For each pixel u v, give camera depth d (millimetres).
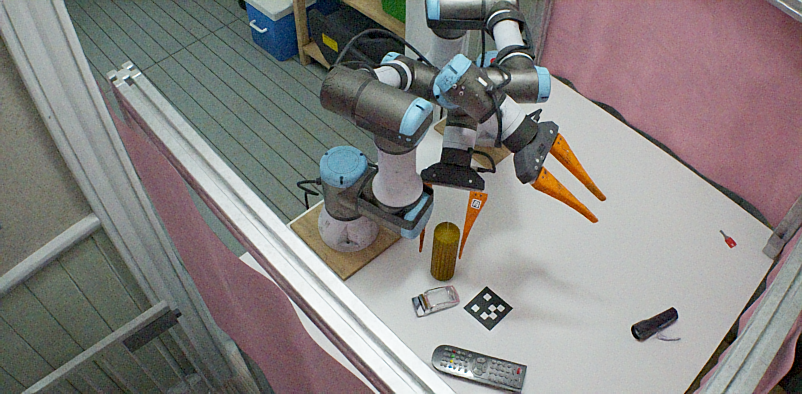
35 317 1183
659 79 1382
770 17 1067
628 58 1431
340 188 1128
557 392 1095
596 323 1183
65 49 886
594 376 1114
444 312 1195
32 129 942
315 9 2581
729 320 1184
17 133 922
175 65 2911
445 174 1185
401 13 2182
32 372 1262
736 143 1305
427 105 914
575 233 1315
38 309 1178
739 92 1223
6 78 849
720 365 562
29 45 832
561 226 1326
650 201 1374
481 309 1200
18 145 936
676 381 1105
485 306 1204
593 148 1470
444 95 1013
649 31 1330
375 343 558
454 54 1226
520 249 1288
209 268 880
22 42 818
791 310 570
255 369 1492
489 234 1310
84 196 1116
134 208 1213
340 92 936
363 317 564
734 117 1268
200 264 913
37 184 1013
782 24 1056
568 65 1590
